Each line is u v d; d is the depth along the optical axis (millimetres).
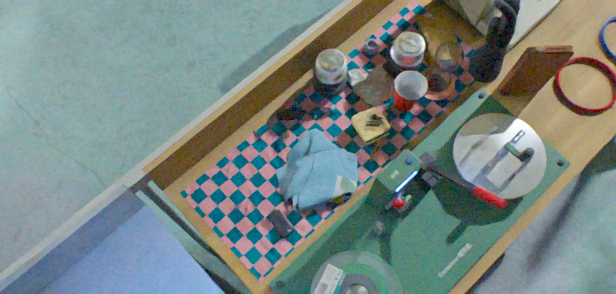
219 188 1286
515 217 1250
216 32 2427
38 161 2208
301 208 1239
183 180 1293
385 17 1457
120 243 1240
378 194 1150
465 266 1210
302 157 1289
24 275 1087
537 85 1343
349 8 1301
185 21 2447
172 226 2115
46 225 2115
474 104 1352
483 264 1226
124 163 2207
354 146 1325
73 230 1108
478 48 1393
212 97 2313
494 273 2057
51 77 2344
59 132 2254
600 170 2204
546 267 2065
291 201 1275
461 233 1237
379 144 1327
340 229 1239
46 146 2231
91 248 1228
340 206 1271
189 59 2378
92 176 2186
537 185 1278
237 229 1251
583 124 1349
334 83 1304
